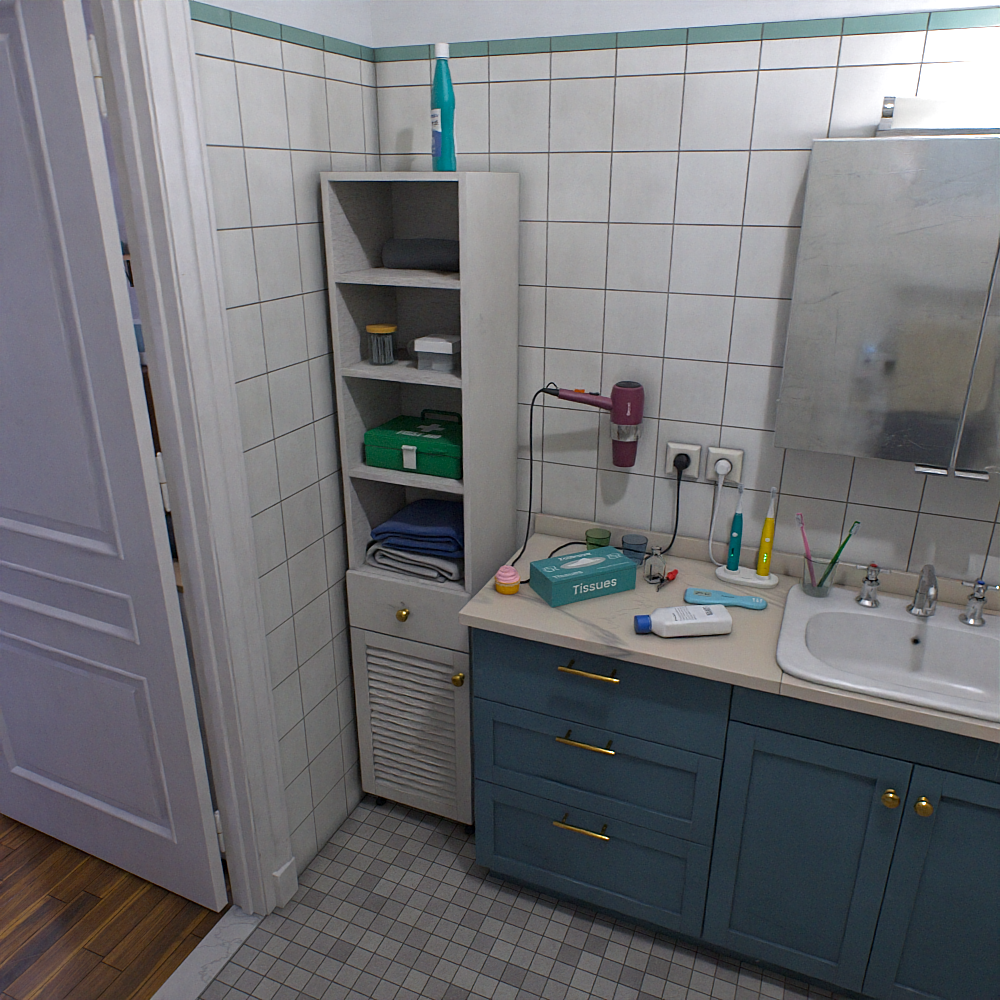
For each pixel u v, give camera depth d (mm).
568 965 1969
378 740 2332
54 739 2159
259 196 1689
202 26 1486
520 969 1959
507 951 2004
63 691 2062
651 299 1924
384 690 2264
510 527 2236
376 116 2035
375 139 2048
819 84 1648
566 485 2177
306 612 2070
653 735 1784
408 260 1962
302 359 1903
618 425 1951
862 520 1907
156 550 1720
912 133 1569
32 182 1521
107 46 1397
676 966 1967
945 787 1563
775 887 1804
